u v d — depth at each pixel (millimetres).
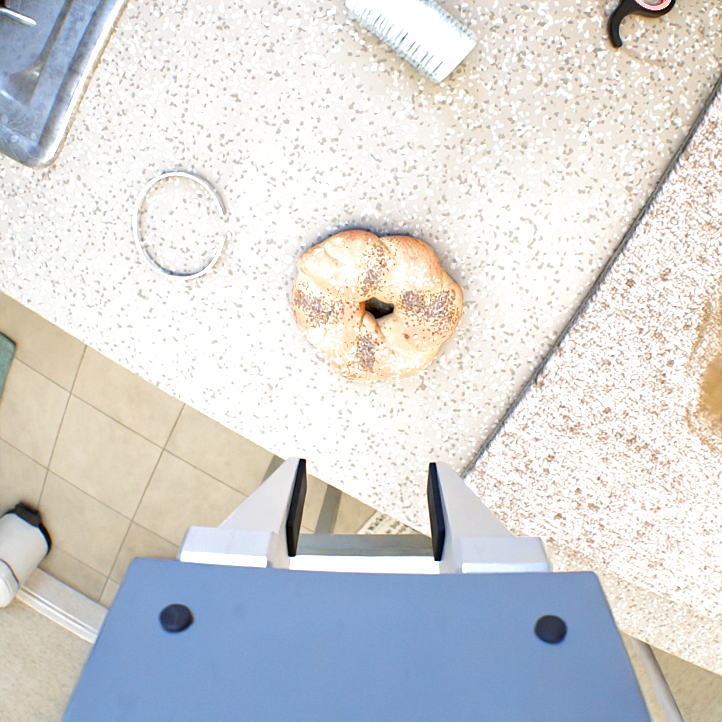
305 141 292
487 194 295
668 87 259
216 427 1434
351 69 274
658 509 355
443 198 299
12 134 296
